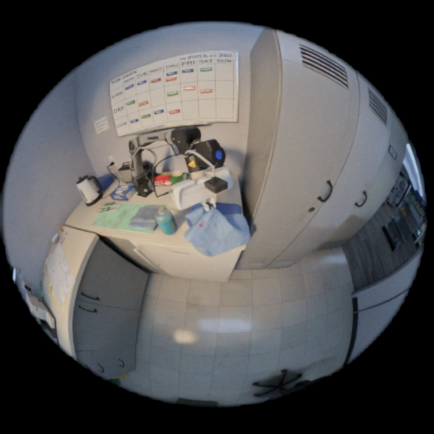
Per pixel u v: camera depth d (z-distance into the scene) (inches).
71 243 17.32
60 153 15.54
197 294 41.49
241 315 34.82
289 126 9.55
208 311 36.50
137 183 24.61
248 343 25.62
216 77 14.16
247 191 27.95
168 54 7.38
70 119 12.57
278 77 5.54
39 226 11.50
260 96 12.12
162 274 46.31
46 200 14.21
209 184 11.97
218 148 10.98
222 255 22.60
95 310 13.72
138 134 25.39
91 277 17.05
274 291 40.55
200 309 37.06
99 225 21.40
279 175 14.59
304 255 34.44
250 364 17.48
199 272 34.12
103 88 10.73
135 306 30.03
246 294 40.92
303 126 9.09
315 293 36.14
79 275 13.27
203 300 39.74
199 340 27.43
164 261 29.10
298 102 7.03
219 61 10.32
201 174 28.67
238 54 8.13
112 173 35.03
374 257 37.40
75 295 10.24
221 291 42.35
